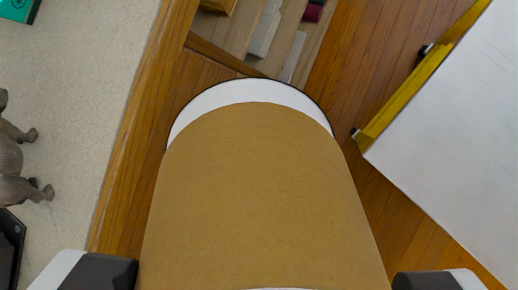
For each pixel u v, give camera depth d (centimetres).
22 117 28.6
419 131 33.4
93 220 25.6
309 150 7.1
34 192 25.3
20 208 29.0
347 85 106.3
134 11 23.9
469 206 31.7
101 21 25.1
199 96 10.8
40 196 25.8
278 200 5.3
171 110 31.3
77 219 26.3
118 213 27.1
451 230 32.3
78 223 26.2
